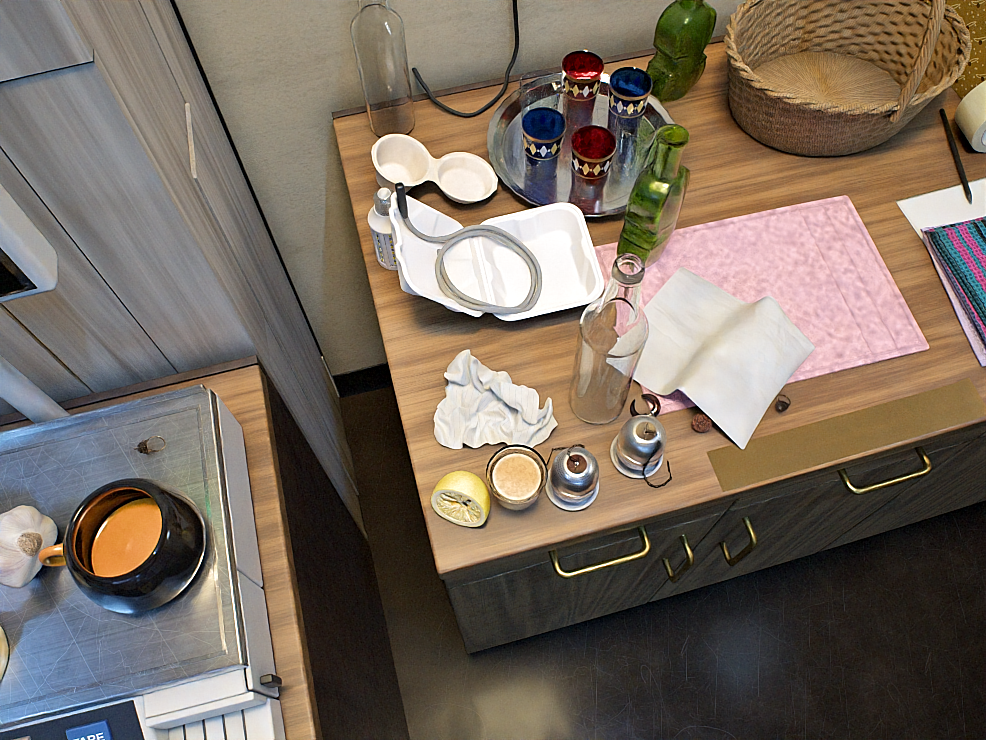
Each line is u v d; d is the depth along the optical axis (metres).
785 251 0.976
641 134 1.074
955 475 1.252
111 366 0.893
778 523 1.178
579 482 0.776
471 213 1.016
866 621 1.625
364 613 1.329
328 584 1.033
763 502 1.016
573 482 0.777
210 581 0.681
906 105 0.938
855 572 1.674
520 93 1.092
